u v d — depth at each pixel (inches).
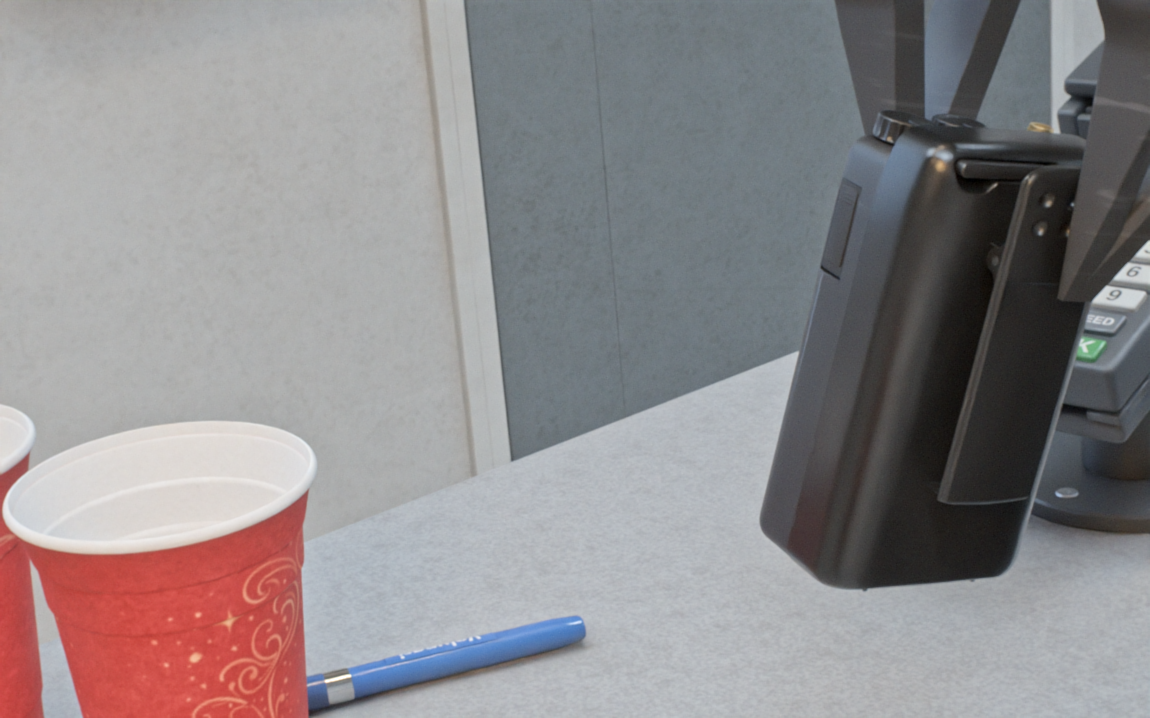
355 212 76.26
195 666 19.52
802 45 89.42
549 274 82.54
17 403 68.84
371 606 26.95
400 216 77.65
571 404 84.77
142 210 70.44
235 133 72.22
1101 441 28.01
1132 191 15.96
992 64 18.26
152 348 71.79
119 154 69.44
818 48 90.12
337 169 75.35
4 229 67.26
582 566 27.56
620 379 86.31
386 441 79.39
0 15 65.69
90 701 20.03
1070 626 24.66
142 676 19.52
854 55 17.87
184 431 21.58
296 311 75.43
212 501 21.63
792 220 91.26
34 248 68.10
